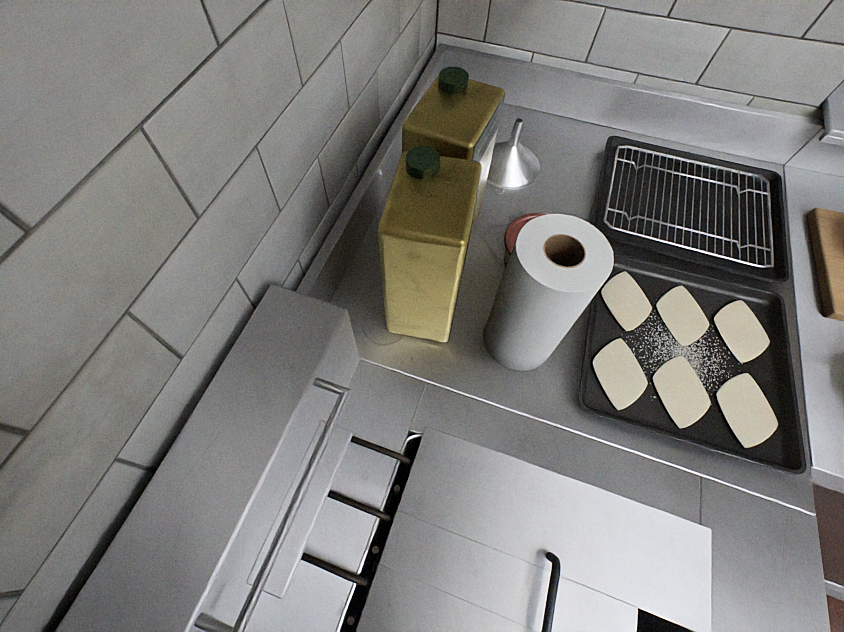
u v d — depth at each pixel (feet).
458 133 1.716
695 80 2.651
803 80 2.479
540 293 1.500
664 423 1.959
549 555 1.652
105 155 0.932
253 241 1.590
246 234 1.533
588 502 1.783
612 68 2.756
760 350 2.124
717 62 2.538
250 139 1.390
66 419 1.044
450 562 1.673
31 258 0.852
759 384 2.055
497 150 2.660
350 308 2.248
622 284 2.306
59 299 0.932
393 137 2.466
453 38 2.936
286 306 1.656
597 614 1.597
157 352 1.277
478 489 1.805
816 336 2.188
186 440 1.404
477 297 2.286
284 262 1.877
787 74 2.479
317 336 1.594
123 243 1.045
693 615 1.601
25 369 0.909
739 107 2.618
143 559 1.239
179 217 1.197
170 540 1.263
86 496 1.185
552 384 2.052
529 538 1.716
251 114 1.356
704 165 2.707
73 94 0.835
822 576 1.683
